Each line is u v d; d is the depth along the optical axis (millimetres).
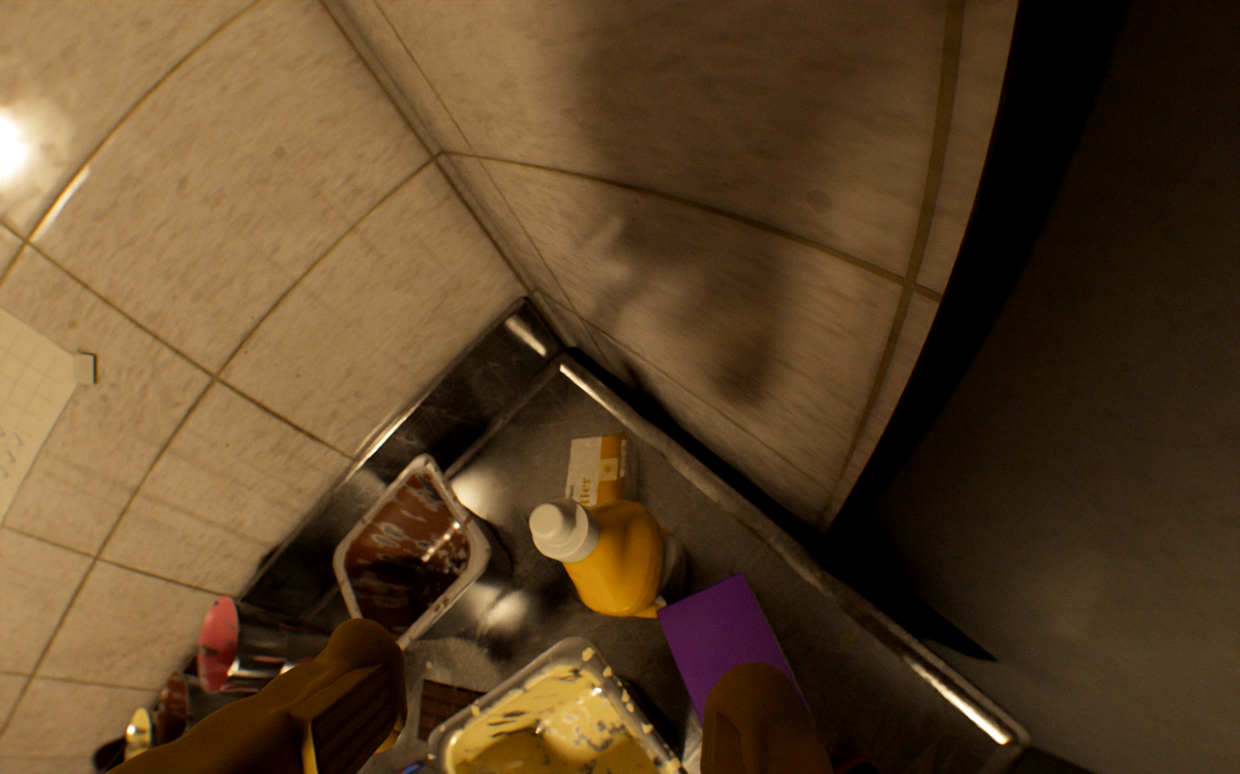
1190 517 56
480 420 523
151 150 186
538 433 493
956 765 170
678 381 337
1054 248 64
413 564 444
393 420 457
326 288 337
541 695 265
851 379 147
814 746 51
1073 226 57
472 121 234
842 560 405
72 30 112
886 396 135
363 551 392
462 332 459
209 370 293
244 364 314
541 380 533
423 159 333
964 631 250
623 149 151
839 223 100
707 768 50
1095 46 51
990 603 189
